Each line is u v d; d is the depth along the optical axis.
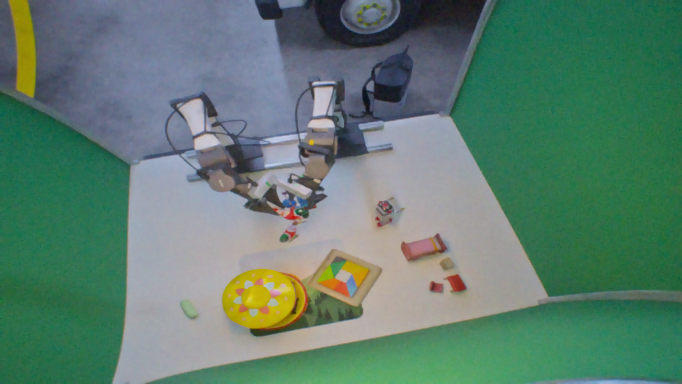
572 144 0.819
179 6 3.186
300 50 2.844
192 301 1.138
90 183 1.133
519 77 0.941
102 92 2.681
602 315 0.557
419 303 1.116
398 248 1.208
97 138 1.205
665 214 0.648
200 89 2.661
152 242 1.244
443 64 2.715
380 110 2.318
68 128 1.115
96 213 1.121
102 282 1.061
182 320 1.109
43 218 0.929
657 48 0.606
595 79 0.705
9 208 0.868
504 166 1.165
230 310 0.955
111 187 1.241
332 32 2.613
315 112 0.907
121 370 1.049
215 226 1.268
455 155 1.389
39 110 1.043
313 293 1.138
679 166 0.606
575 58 0.739
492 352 0.397
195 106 0.926
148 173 1.390
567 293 1.003
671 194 0.629
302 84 2.650
